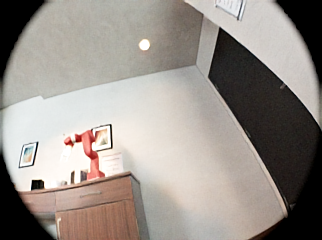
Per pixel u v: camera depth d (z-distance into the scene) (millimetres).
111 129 1872
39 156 1699
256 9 669
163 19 1838
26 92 2250
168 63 2434
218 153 1613
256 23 707
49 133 1903
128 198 995
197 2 1238
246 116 1559
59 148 1758
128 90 2304
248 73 1369
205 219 1243
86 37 1766
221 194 1361
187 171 1520
